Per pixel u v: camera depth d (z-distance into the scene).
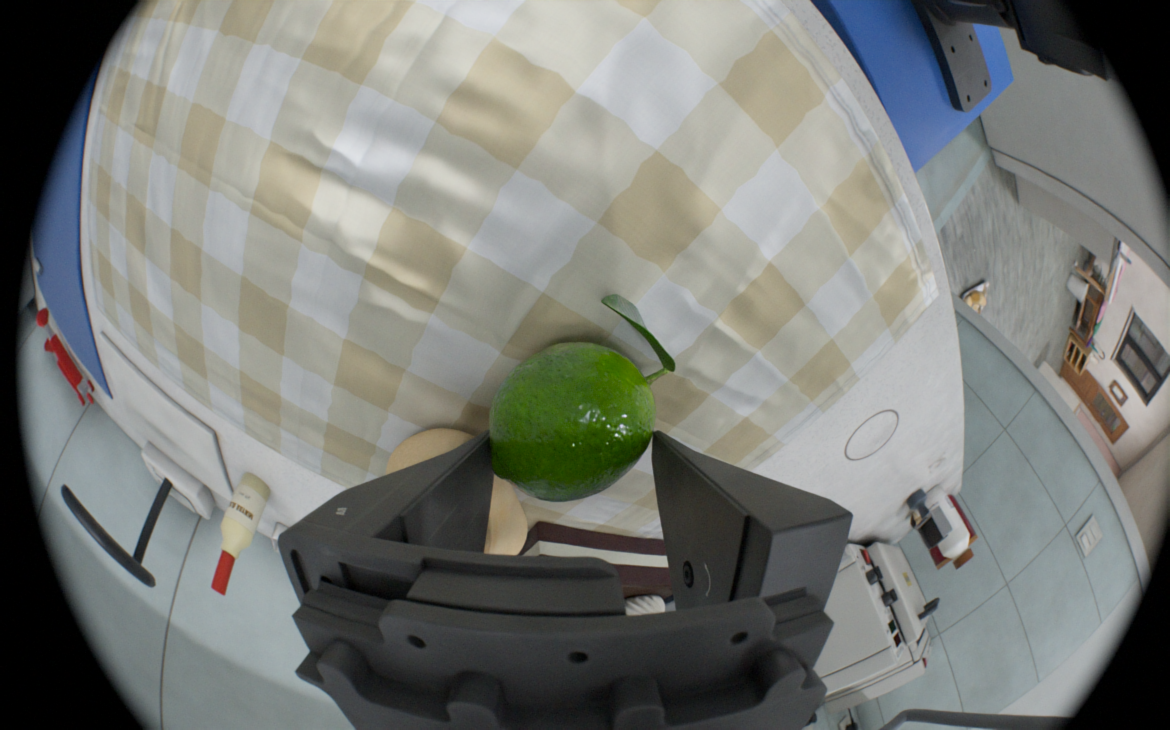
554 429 0.096
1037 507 0.395
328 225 0.094
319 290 0.107
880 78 0.122
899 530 0.486
